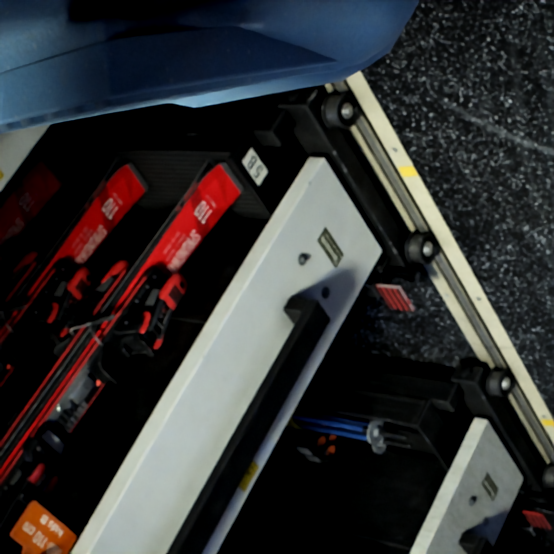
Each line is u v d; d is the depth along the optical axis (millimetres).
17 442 1892
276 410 1983
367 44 132
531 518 2895
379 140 2134
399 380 2702
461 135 2032
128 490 1811
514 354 2590
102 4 122
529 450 2864
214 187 2111
